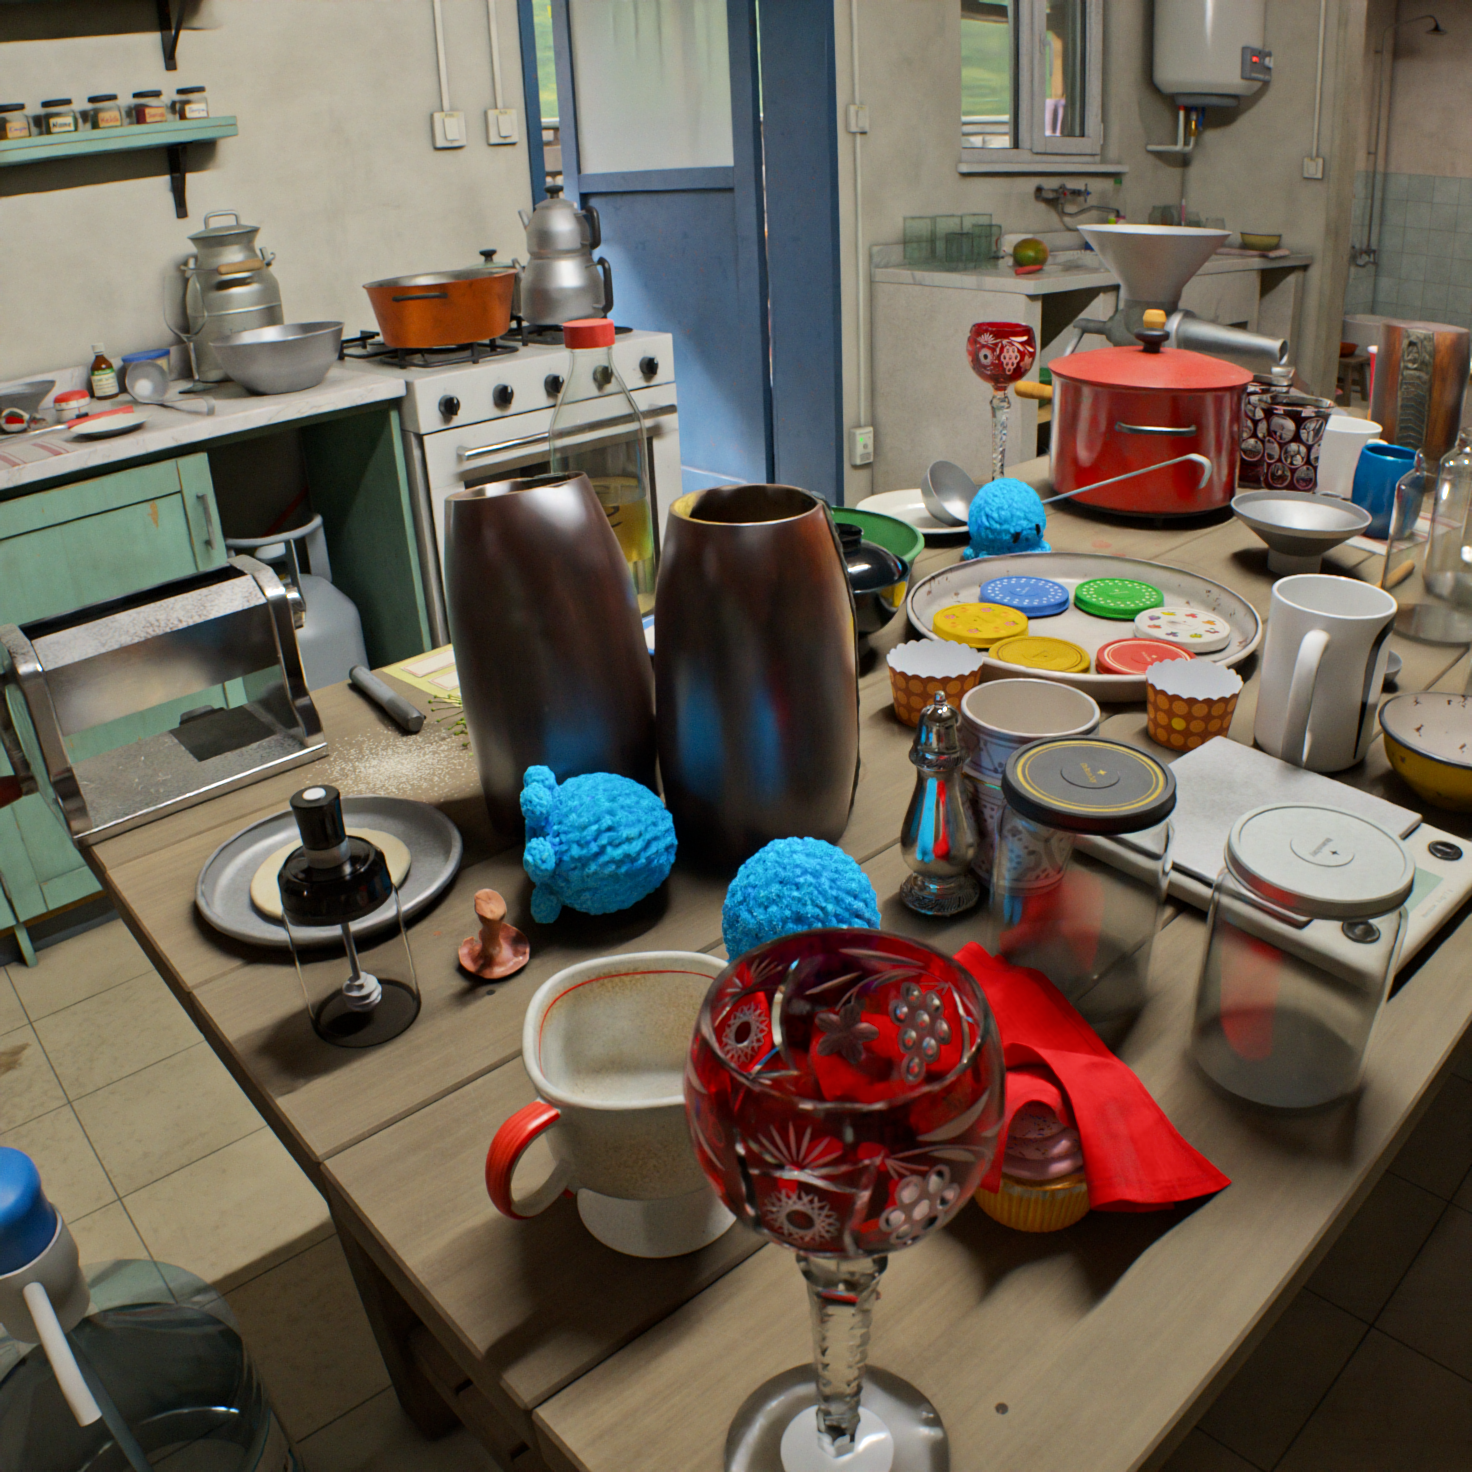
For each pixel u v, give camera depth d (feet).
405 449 7.230
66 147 6.496
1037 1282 1.462
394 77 8.138
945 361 11.687
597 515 2.352
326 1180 1.703
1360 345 19.682
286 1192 4.972
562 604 2.272
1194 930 2.121
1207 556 4.000
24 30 6.417
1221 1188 1.574
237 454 8.315
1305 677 2.395
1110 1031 1.894
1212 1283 1.430
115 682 2.556
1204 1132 1.674
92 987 6.315
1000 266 11.992
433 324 7.018
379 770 2.838
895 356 12.140
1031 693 2.283
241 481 8.400
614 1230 1.553
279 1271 4.574
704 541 2.148
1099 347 11.823
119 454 5.925
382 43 7.985
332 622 7.671
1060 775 1.865
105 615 2.782
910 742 2.848
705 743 2.270
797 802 2.311
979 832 2.191
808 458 12.748
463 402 7.139
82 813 2.530
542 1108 1.382
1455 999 1.881
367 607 8.218
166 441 6.076
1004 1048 1.580
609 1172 1.427
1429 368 4.410
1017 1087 1.512
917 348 11.891
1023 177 13.178
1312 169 14.003
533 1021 1.512
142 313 7.531
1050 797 1.805
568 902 2.196
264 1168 5.101
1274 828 1.688
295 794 1.831
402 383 6.911
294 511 8.755
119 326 7.455
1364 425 4.639
